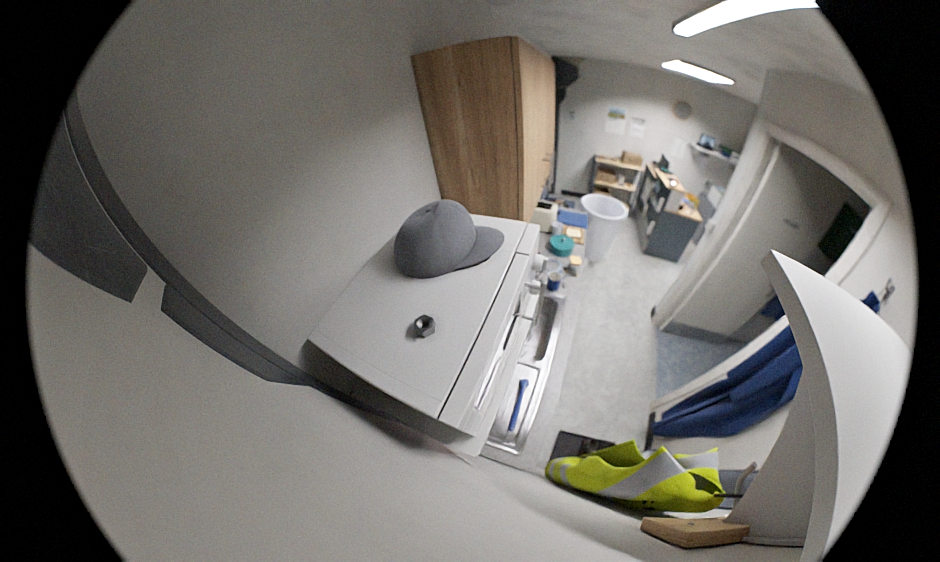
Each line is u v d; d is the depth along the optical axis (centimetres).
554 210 149.2
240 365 14.4
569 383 172.5
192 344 8.9
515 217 72.1
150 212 10.1
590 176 329.4
